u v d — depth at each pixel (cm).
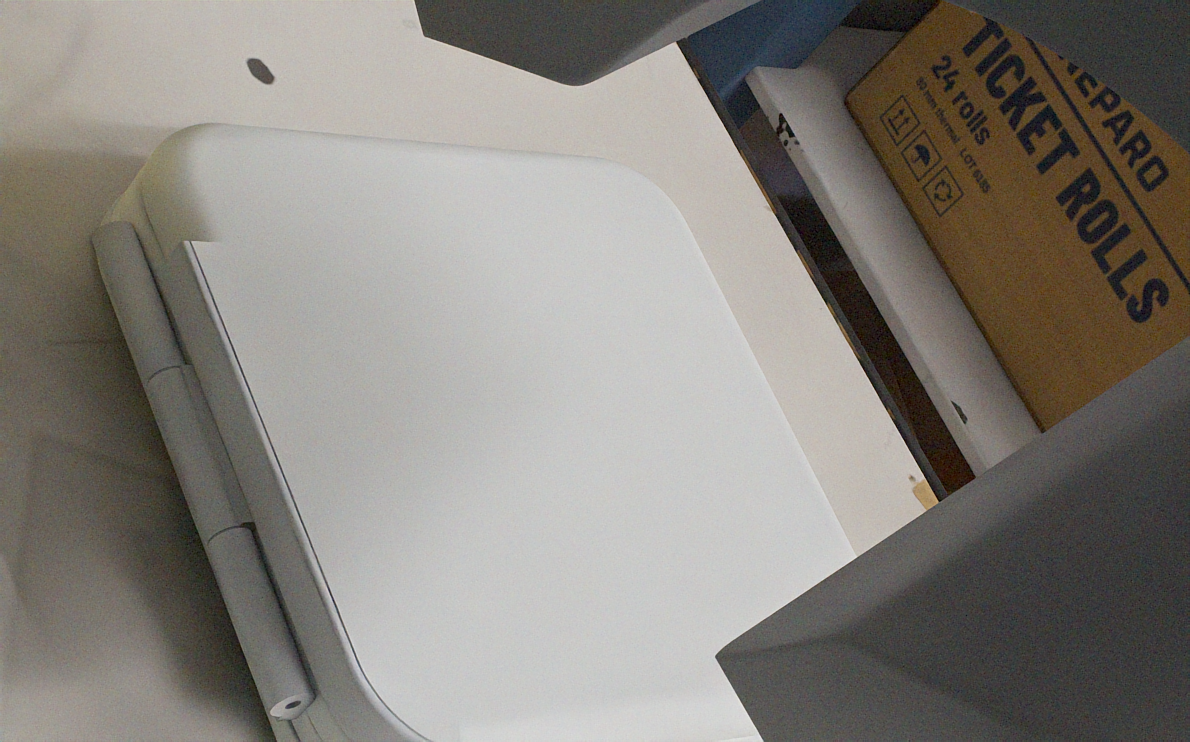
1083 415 18.5
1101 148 81.7
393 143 25.3
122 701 21.1
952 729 13.6
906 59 87.7
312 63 28.1
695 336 26.4
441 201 25.2
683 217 27.8
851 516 29.1
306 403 22.2
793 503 25.7
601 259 26.3
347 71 28.4
